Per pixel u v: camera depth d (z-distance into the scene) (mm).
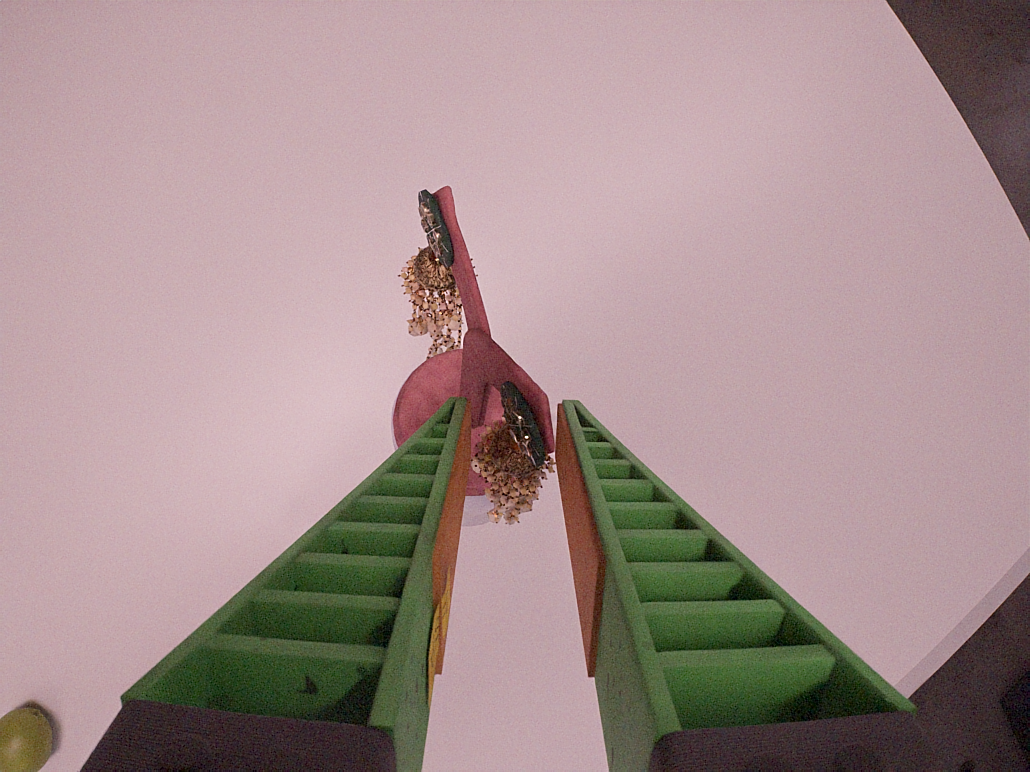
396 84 545
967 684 1510
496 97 556
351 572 80
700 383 586
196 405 536
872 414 608
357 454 553
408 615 69
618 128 569
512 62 556
